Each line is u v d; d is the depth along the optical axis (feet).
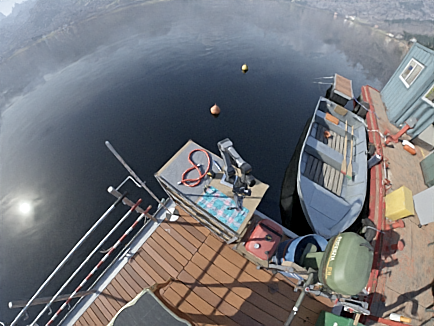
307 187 8.439
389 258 4.785
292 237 6.010
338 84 15.293
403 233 5.320
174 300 4.792
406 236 5.183
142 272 5.370
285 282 5.059
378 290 4.078
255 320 4.291
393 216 5.612
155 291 3.503
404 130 8.392
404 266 4.337
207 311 4.567
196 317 4.424
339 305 4.137
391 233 5.481
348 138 11.583
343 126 11.615
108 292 4.726
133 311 2.828
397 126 10.507
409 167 7.852
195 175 4.742
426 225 5.128
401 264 4.441
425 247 4.515
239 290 5.018
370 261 2.077
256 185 4.517
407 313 3.004
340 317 3.147
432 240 4.588
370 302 3.813
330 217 7.285
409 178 7.302
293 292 4.783
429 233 4.882
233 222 3.912
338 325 2.967
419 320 2.570
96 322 3.897
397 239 5.223
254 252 4.249
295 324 4.014
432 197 4.709
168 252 5.918
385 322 2.680
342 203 7.694
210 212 4.081
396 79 11.050
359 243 2.331
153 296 3.102
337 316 3.286
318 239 4.398
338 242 2.674
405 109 9.090
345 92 14.237
